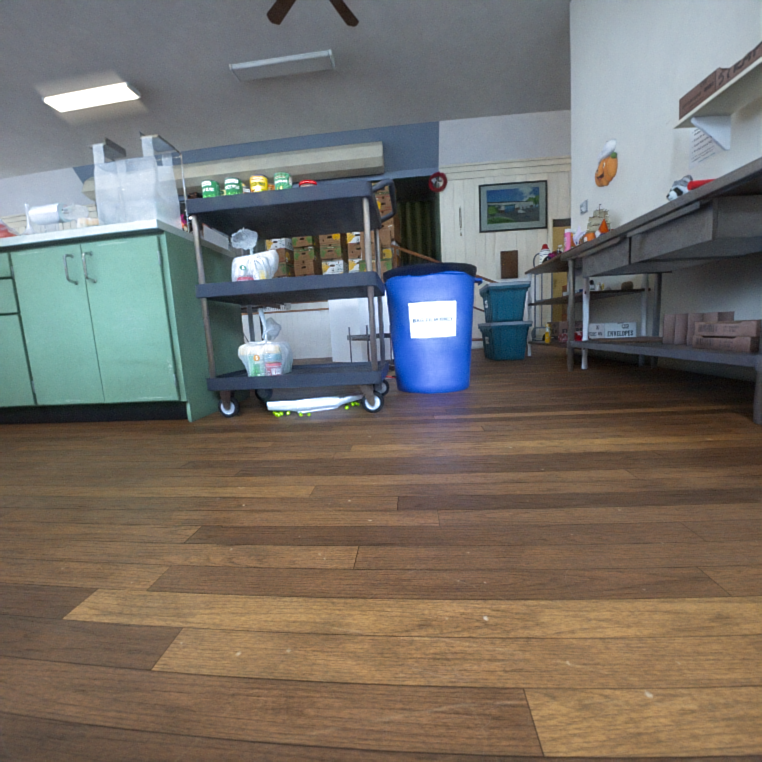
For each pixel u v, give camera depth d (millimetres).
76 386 1541
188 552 587
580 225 3540
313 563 545
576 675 343
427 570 515
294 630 419
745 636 366
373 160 5564
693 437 1001
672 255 1555
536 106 5160
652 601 427
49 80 3994
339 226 1749
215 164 5811
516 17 3580
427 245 7969
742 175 1036
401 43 3879
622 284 2649
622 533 573
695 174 2059
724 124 1670
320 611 448
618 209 2874
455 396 1815
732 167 1807
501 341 3457
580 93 3358
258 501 764
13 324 1524
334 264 6205
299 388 2384
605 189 3047
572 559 518
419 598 461
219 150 5845
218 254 1829
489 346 3651
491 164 5867
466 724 305
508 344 3467
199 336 1639
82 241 1458
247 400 2029
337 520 670
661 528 578
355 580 502
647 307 2581
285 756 287
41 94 4209
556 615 419
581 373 2366
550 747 282
